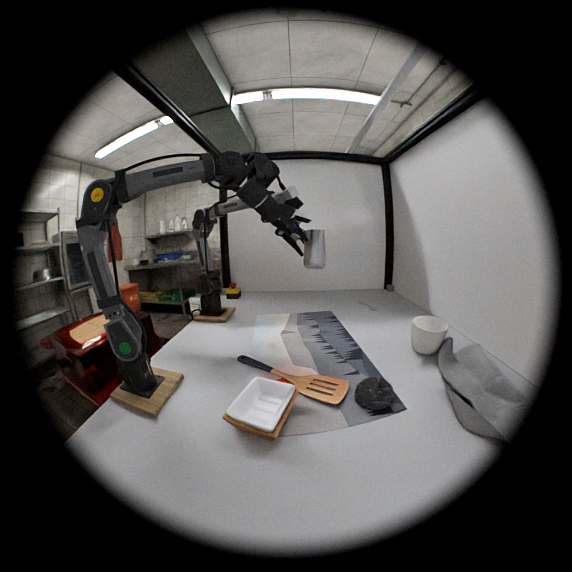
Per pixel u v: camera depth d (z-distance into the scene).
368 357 0.479
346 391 0.347
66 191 1.255
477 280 0.430
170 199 3.059
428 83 0.772
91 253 0.225
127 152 1.715
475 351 0.325
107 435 0.177
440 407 0.250
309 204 1.078
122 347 0.266
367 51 0.645
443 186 0.540
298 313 0.828
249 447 0.234
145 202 3.080
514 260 0.272
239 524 0.103
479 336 0.404
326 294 1.097
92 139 1.084
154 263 2.860
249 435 0.258
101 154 1.420
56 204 1.149
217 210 0.679
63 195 1.224
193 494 0.133
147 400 0.285
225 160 0.335
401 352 0.475
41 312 1.023
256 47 0.675
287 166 1.030
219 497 0.138
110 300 0.259
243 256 1.158
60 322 1.304
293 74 1.004
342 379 0.402
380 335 0.591
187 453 0.202
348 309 0.850
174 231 3.184
